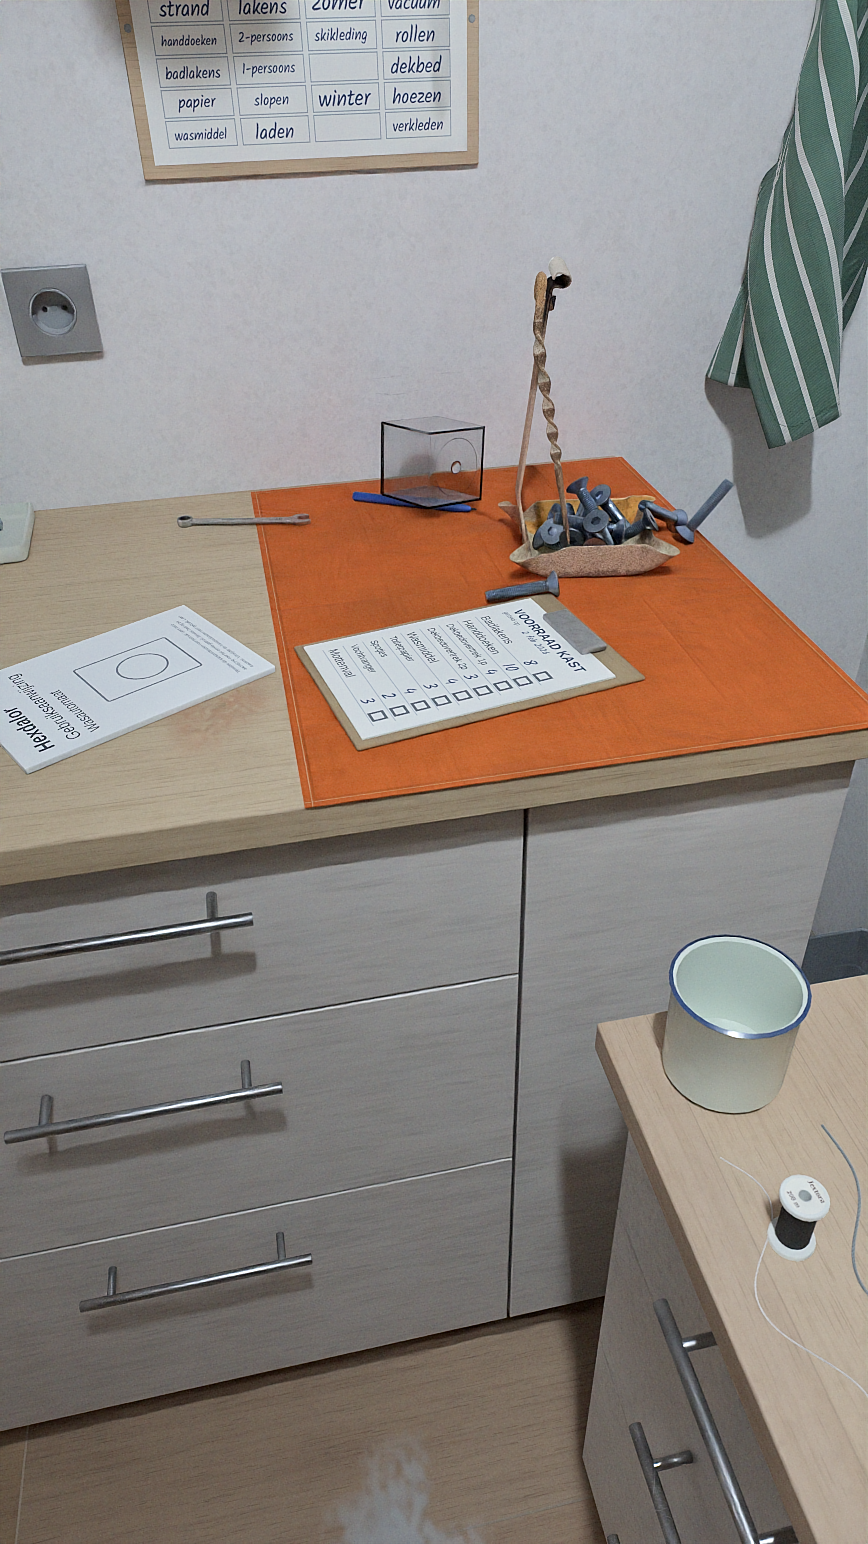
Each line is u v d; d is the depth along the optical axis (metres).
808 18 1.024
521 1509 1.146
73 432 1.105
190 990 0.806
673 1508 0.806
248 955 0.797
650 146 1.060
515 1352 1.280
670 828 0.811
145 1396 1.145
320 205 1.030
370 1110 0.937
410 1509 1.148
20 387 1.069
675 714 0.782
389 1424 1.218
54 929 0.744
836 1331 0.564
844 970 1.562
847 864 1.616
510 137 1.030
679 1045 0.666
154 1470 1.184
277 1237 1.012
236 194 1.010
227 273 1.048
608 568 0.964
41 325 1.038
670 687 0.813
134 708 0.797
